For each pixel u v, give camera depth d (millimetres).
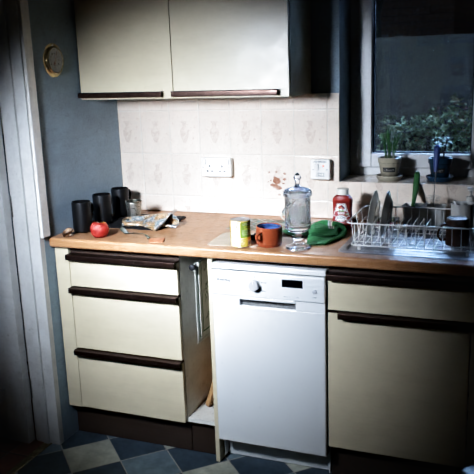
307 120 3092
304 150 3127
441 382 2528
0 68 2796
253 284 2663
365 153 3222
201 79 2902
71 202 3023
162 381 2957
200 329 2908
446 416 2549
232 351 2790
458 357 2485
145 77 2989
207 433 2995
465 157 3071
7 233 2919
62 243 2951
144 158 3421
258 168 3223
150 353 2947
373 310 2558
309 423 2739
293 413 2755
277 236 2678
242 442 2869
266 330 2716
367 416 2660
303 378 2705
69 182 3085
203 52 2873
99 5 2991
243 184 3267
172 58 2926
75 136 3108
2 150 2863
